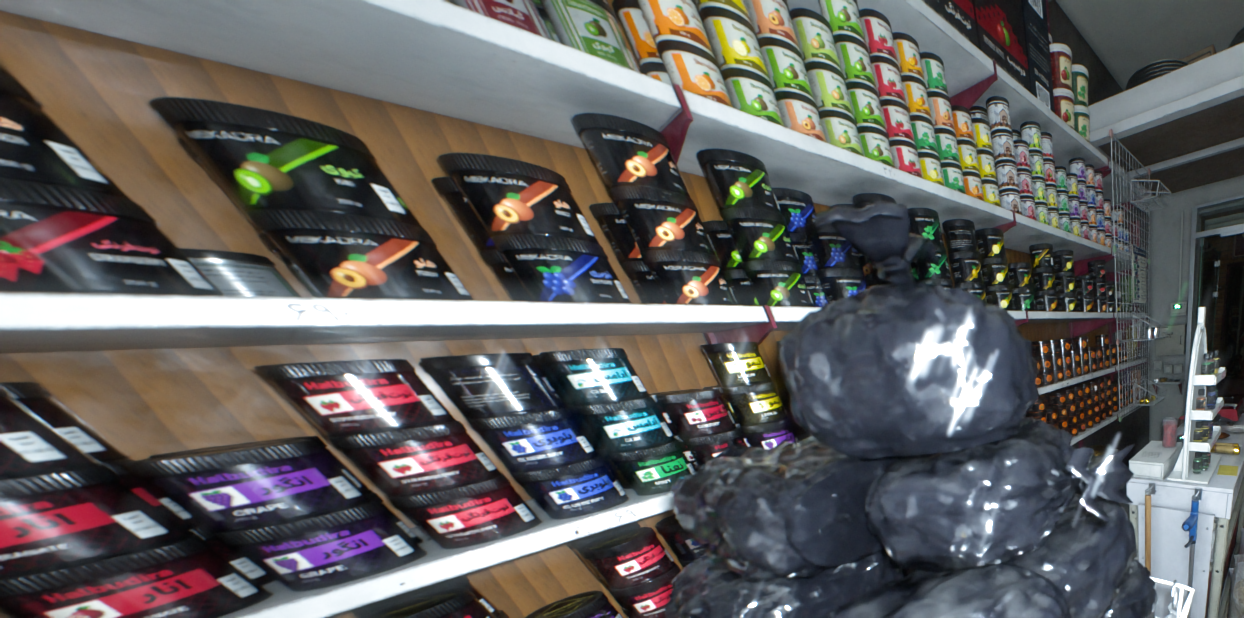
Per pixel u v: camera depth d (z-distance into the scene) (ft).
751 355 2.329
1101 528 1.148
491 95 1.702
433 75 1.567
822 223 0.760
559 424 1.743
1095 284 6.396
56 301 0.985
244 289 1.390
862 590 1.197
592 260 1.759
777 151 2.361
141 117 1.361
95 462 1.101
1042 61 4.310
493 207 1.548
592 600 1.942
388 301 1.346
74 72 1.281
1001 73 3.700
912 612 0.871
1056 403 5.742
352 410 1.347
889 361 0.790
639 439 1.963
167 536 1.164
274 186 1.205
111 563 1.088
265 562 1.279
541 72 1.600
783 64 2.284
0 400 1.002
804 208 2.748
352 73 1.523
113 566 1.090
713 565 1.147
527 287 1.681
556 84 1.672
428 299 1.435
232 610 1.236
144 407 1.420
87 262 1.027
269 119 1.176
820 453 1.091
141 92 1.356
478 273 1.960
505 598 2.167
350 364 1.329
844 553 1.025
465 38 1.414
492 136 1.942
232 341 1.387
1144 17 6.070
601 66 1.670
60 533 1.038
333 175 1.267
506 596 2.169
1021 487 0.893
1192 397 3.958
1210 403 4.185
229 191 1.325
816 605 1.095
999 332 0.865
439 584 1.716
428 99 1.694
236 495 1.208
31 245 0.979
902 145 2.988
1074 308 5.667
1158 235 10.274
